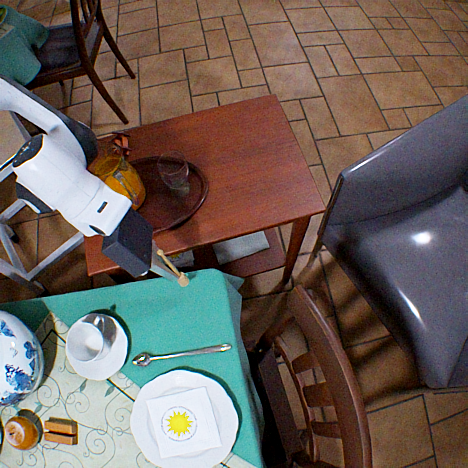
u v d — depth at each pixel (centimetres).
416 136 100.0
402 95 199.7
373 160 96.7
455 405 133.7
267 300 155.7
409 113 194.2
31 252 166.4
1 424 68.4
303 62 210.6
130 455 67.2
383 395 138.1
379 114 193.8
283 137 102.8
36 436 64.7
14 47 125.1
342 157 182.8
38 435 65.8
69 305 80.4
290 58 211.9
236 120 105.6
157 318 79.1
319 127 190.4
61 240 168.5
